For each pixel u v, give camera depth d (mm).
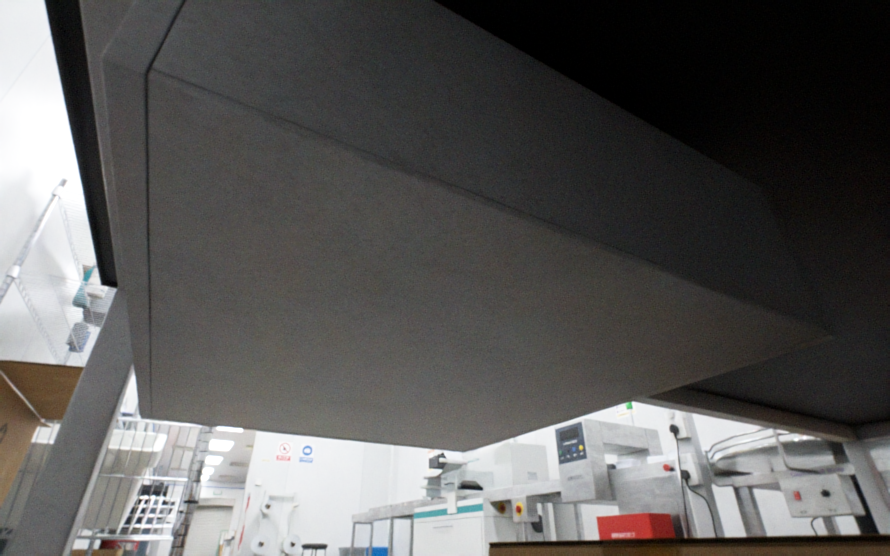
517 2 283
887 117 358
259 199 186
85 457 439
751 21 293
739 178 353
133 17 145
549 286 248
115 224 411
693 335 305
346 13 200
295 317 281
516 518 3163
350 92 179
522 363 351
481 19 292
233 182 178
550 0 282
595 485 2613
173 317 281
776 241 332
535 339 311
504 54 255
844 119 360
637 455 3022
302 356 338
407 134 184
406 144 181
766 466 2156
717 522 1945
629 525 2227
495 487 4157
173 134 157
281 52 170
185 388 405
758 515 1880
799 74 326
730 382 926
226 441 12952
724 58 315
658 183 278
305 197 185
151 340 312
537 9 287
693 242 266
